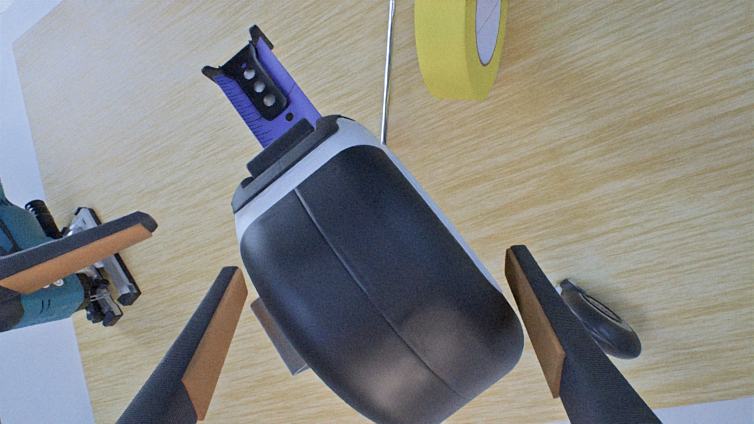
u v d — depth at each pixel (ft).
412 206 0.270
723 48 1.148
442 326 0.268
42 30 2.310
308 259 0.271
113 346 2.134
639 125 1.228
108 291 2.056
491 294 0.282
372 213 0.267
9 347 2.500
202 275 1.893
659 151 1.210
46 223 2.160
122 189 2.086
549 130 1.322
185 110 1.914
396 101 1.518
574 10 1.288
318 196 0.281
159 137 1.981
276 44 1.715
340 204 0.274
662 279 1.213
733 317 1.151
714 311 1.167
